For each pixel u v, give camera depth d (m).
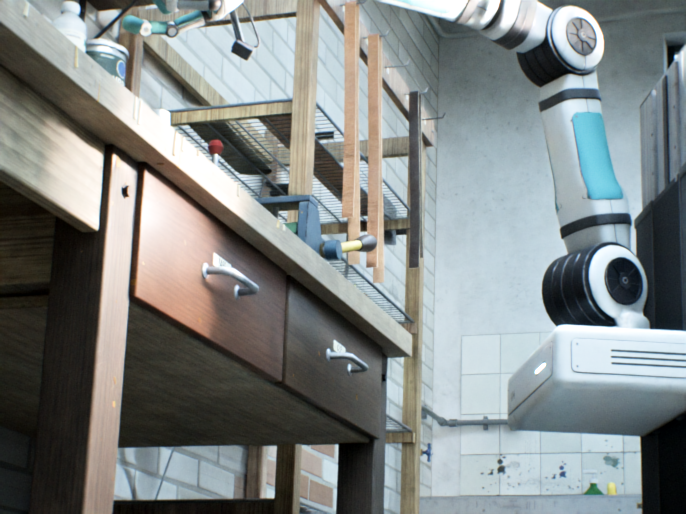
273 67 4.237
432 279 5.800
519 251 5.749
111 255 1.722
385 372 2.745
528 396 1.988
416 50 5.759
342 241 4.747
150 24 1.912
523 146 5.861
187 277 1.901
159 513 2.999
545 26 2.109
